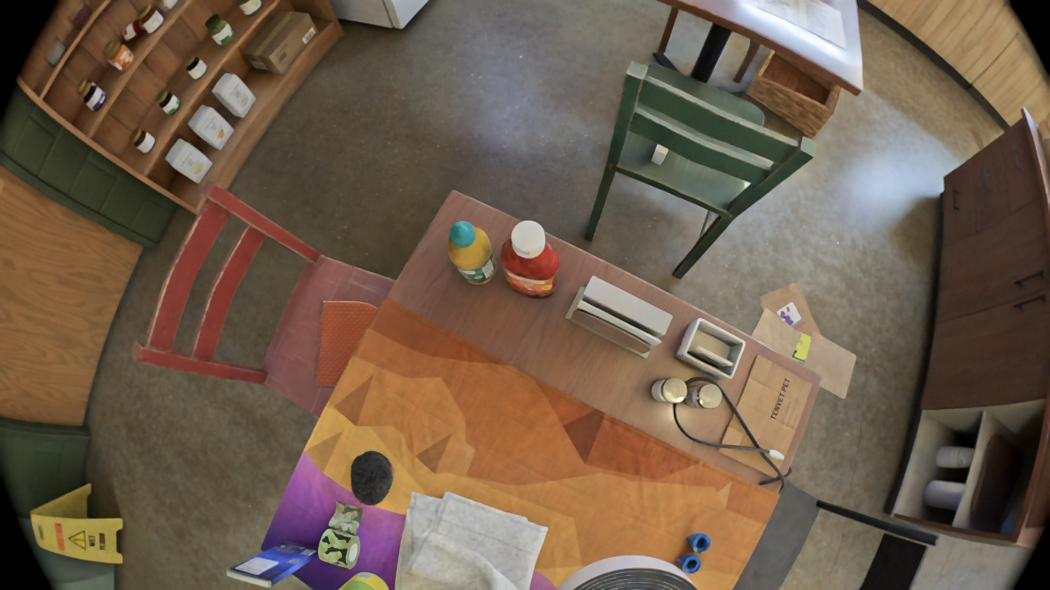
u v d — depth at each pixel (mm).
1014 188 903
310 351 973
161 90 1211
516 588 551
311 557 552
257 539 1261
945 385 1128
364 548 594
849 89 815
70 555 848
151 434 1349
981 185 1139
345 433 639
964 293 1161
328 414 646
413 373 661
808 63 824
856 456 1287
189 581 1197
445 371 661
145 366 1419
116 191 1212
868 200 1530
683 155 861
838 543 1211
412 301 689
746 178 840
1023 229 838
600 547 592
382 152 1607
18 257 789
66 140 854
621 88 1657
